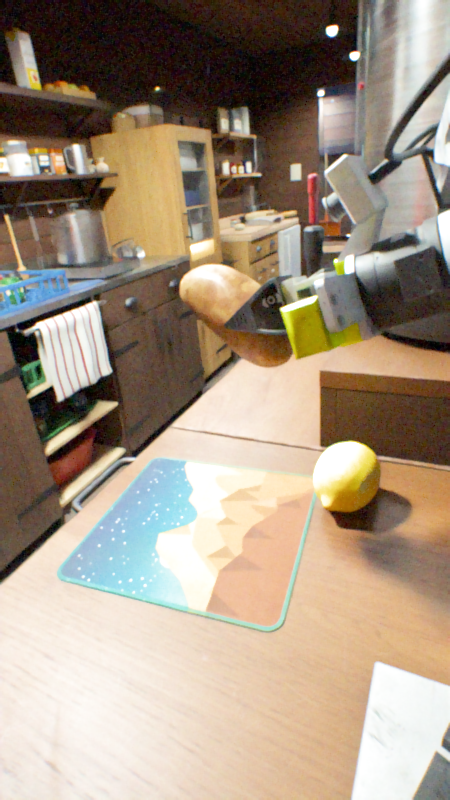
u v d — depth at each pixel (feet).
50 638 1.072
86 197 8.263
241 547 1.280
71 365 5.654
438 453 1.536
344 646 0.988
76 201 8.269
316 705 0.883
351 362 1.615
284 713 0.875
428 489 1.441
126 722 0.886
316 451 1.699
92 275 6.646
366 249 0.881
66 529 1.423
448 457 1.527
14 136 6.968
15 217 7.053
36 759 0.841
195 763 0.812
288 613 1.076
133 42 9.232
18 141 6.486
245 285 1.052
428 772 0.699
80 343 5.769
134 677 0.967
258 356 1.061
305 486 1.506
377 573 1.159
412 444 1.561
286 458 1.674
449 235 0.772
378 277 0.847
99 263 6.842
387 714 0.805
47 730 0.886
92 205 8.652
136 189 8.446
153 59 9.883
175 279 7.989
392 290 0.840
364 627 1.025
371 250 0.875
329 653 0.977
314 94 14.042
